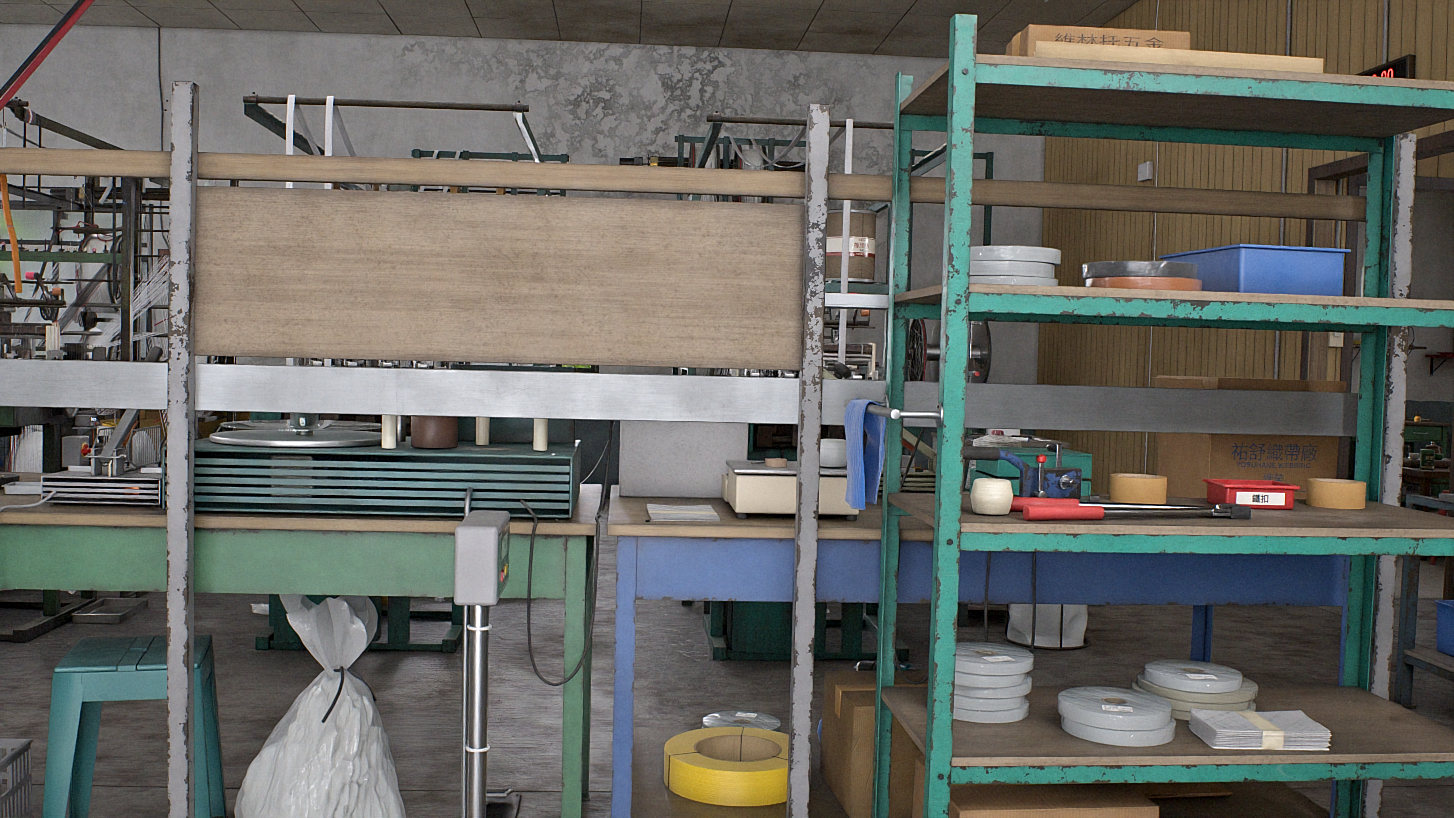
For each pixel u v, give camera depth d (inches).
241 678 168.92
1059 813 85.05
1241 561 103.26
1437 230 404.51
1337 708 93.76
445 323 95.42
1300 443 107.52
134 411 105.66
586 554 100.31
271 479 97.74
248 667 174.81
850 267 235.31
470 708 85.35
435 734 147.22
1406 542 82.11
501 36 378.00
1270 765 82.16
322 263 94.56
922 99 90.11
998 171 393.36
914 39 368.67
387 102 176.06
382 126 379.49
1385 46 212.95
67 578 96.66
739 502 103.50
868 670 124.57
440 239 95.10
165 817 118.26
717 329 96.89
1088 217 355.27
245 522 96.67
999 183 98.38
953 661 80.09
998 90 86.30
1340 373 243.38
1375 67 214.60
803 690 97.55
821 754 114.97
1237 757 81.92
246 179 94.40
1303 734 83.46
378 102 175.96
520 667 179.77
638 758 118.43
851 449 88.99
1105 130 96.86
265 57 376.08
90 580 96.80
